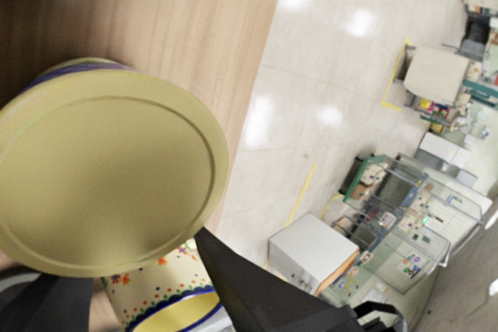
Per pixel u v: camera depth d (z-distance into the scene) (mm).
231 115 181
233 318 80
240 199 1748
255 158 1587
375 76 2006
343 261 2168
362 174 2709
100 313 214
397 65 2204
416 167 4082
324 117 1829
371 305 70
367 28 1521
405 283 4404
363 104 2148
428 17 2132
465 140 4989
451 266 4614
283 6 1015
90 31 90
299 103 1542
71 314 64
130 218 69
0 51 66
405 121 3515
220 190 87
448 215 3648
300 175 2112
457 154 4905
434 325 2888
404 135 3951
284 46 1184
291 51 1234
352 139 2417
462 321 2168
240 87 170
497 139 4325
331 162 2385
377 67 1940
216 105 167
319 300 59
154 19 106
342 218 4094
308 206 2661
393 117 2969
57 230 54
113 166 57
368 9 1396
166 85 53
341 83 1715
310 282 2210
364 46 1629
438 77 1906
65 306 62
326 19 1232
